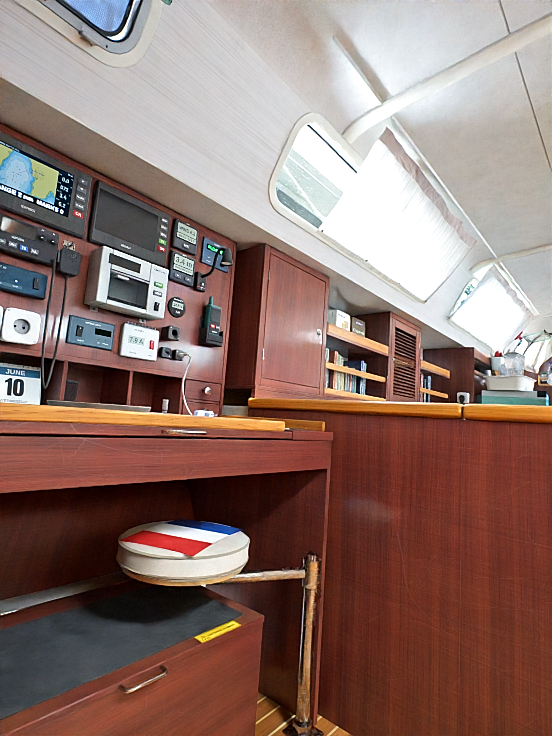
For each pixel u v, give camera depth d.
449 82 1.361
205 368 1.537
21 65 0.926
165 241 1.394
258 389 1.598
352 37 1.235
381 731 1.080
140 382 1.523
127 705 0.792
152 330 1.346
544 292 3.290
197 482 1.596
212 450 0.902
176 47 1.099
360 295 2.258
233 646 1.002
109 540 1.311
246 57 1.224
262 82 1.290
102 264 1.169
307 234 1.712
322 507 1.229
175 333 1.397
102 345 1.234
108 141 1.105
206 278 1.532
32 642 0.879
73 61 0.979
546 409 0.944
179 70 1.129
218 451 0.914
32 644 0.872
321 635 1.191
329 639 1.209
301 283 1.832
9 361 1.204
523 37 1.207
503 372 3.302
